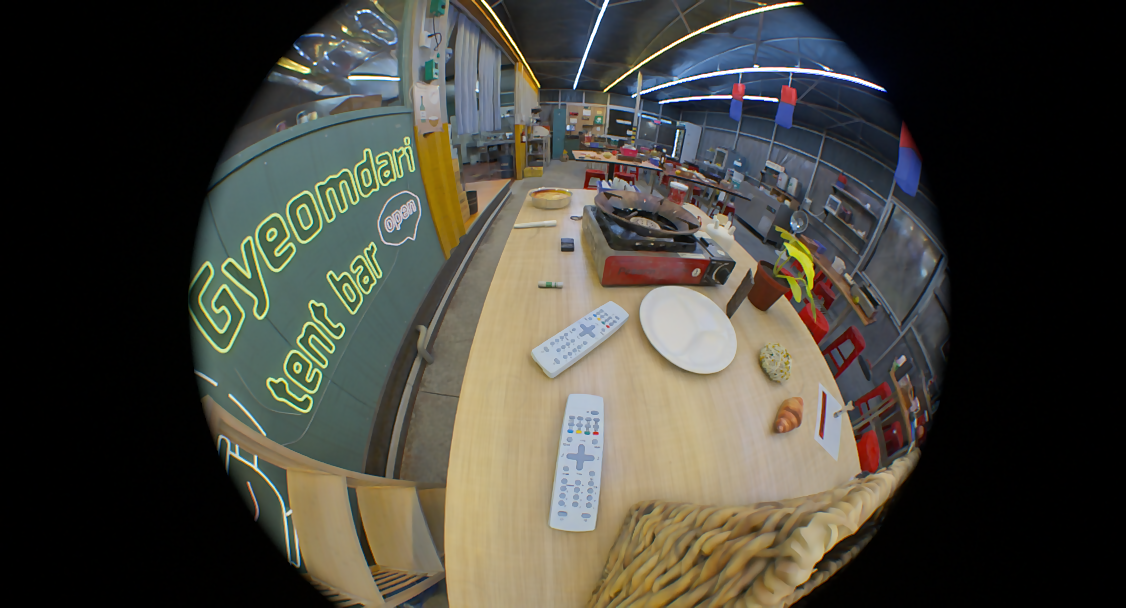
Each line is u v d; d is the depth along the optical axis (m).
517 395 0.296
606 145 3.441
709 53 1.166
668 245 0.431
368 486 0.327
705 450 0.232
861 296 0.540
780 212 2.229
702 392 0.301
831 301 1.092
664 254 0.424
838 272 0.859
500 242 2.037
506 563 0.122
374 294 0.691
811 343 0.363
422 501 0.531
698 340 0.370
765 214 2.520
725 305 0.453
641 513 0.153
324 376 0.381
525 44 1.676
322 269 0.394
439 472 0.682
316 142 0.203
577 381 0.318
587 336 0.351
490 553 0.130
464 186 2.278
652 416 0.278
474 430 0.251
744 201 2.974
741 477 0.189
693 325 0.398
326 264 0.411
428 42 0.354
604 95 4.757
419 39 0.303
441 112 0.880
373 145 0.483
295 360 0.264
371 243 0.635
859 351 0.669
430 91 0.656
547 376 0.321
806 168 1.643
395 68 0.975
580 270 0.511
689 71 1.938
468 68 1.057
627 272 0.437
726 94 2.201
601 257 0.439
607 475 0.220
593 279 0.489
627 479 0.215
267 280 0.164
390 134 0.554
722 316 0.403
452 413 0.904
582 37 1.526
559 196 0.815
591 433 0.243
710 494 0.182
